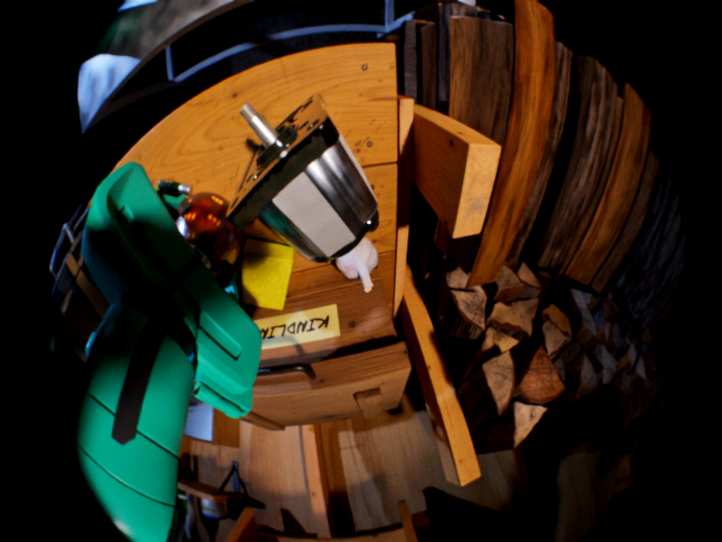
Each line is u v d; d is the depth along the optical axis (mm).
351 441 545
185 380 79
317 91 170
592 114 97
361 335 292
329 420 386
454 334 336
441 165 191
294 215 144
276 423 345
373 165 244
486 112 164
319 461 455
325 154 127
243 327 172
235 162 194
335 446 536
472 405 267
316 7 482
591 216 185
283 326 308
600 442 115
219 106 148
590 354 220
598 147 118
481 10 107
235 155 189
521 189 185
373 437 550
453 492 401
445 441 278
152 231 94
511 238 234
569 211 194
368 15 544
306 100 168
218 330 140
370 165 244
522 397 208
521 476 340
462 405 302
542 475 331
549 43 71
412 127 228
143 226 85
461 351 341
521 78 107
